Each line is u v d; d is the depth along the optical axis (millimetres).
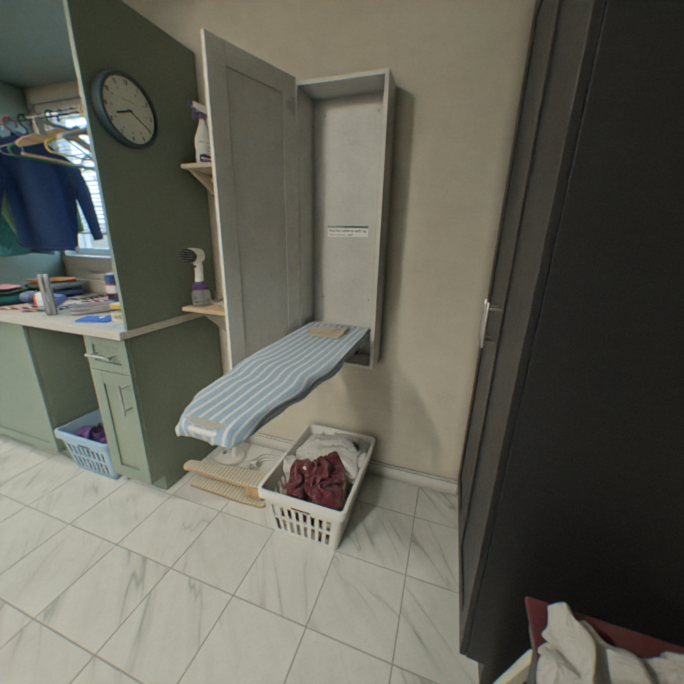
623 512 703
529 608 616
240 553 1378
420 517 1578
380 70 1164
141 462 1582
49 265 2155
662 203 543
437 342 1530
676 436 630
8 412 1896
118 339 1350
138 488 1717
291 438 1996
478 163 1278
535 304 648
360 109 1354
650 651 554
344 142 1410
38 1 1186
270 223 1292
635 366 620
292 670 1010
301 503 1318
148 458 1571
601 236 582
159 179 1433
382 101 1319
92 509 1580
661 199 542
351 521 1547
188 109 1535
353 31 1293
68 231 1754
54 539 1421
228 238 1159
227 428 709
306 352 1171
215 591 1229
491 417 980
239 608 1175
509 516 795
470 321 1454
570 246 601
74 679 978
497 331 1018
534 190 784
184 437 1781
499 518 805
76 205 1848
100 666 1009
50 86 1857
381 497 1695
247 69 1086
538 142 807
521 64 1153
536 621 594
